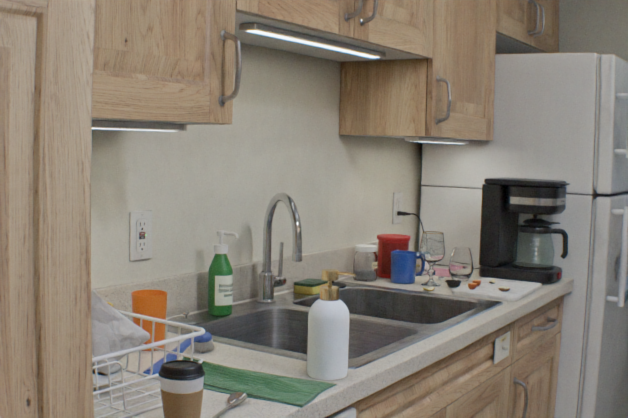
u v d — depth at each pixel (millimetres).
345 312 1428
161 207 1873
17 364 836
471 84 2574
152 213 1849
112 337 1292
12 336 828
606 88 2550
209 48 1501
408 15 2181
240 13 1603
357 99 2465
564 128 2639
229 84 1555
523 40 2989
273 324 2054
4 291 816
